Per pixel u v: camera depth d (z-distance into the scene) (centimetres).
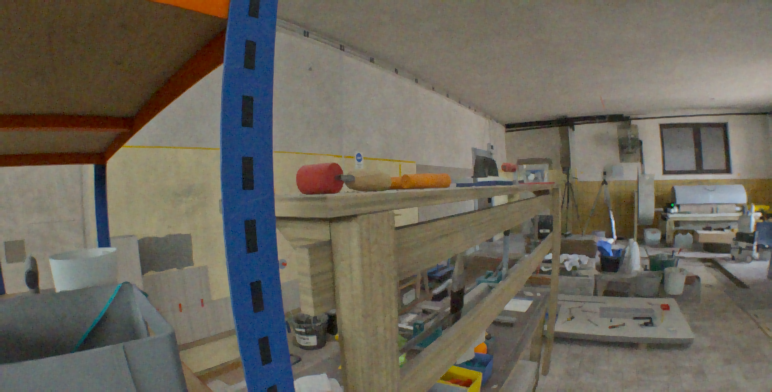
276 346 20.2
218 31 24.2
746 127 473.5
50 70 20.8
